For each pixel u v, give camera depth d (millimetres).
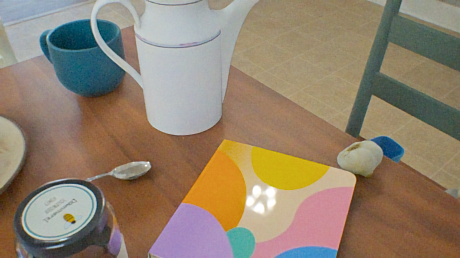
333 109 1837
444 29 2443
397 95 868
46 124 555
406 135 1698
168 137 533
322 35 2388
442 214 436
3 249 404
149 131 543
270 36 2380
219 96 536
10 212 439
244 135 536
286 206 419
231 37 500
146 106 542
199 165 493
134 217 434
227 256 376
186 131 532
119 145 521
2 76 648
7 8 2695
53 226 276
